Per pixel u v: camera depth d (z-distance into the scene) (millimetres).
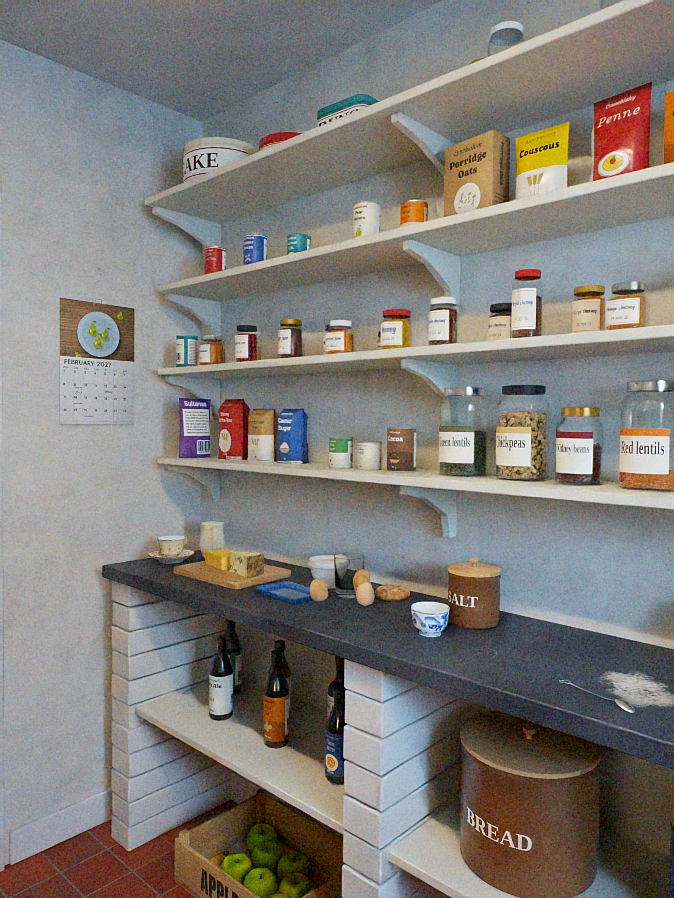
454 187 1563
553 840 1250
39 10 1814
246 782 2330
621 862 1375
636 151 1287
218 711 2001
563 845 1254
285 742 1848
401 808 1443
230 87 2220
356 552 1987
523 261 1606
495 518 1668
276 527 2229
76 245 2138
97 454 2211
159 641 2158
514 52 1288
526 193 1431
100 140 2188
